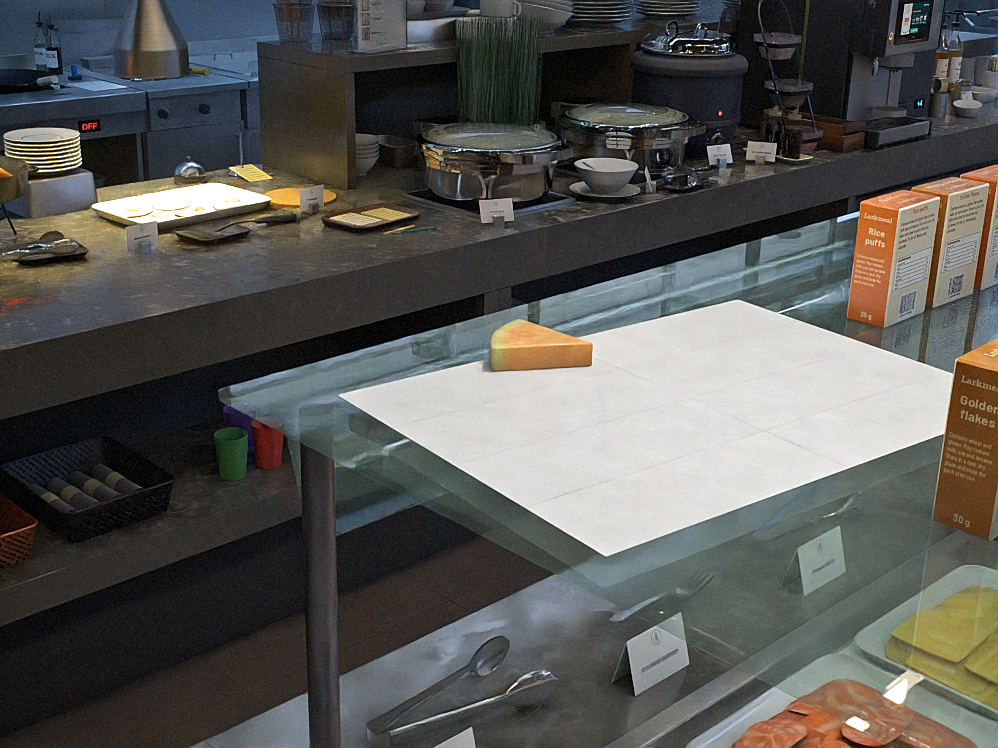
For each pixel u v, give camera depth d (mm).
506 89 3812
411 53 3580
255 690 2989
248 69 5648
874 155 4214
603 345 1092
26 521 2602
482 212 3224
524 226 3239
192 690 2984
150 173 5249
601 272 4127
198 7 6056
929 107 4808
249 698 2960
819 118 4316
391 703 1387
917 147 4387
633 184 3664
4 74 5265
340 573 3371
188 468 2989
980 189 1202
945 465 792
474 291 3132
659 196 3567
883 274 1136
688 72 3896
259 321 2723
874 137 4216
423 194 3498
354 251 2996
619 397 985
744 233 4502
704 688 1420
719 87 3940
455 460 874
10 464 2818
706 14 4666
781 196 3915
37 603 2542
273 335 2757
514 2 3860
